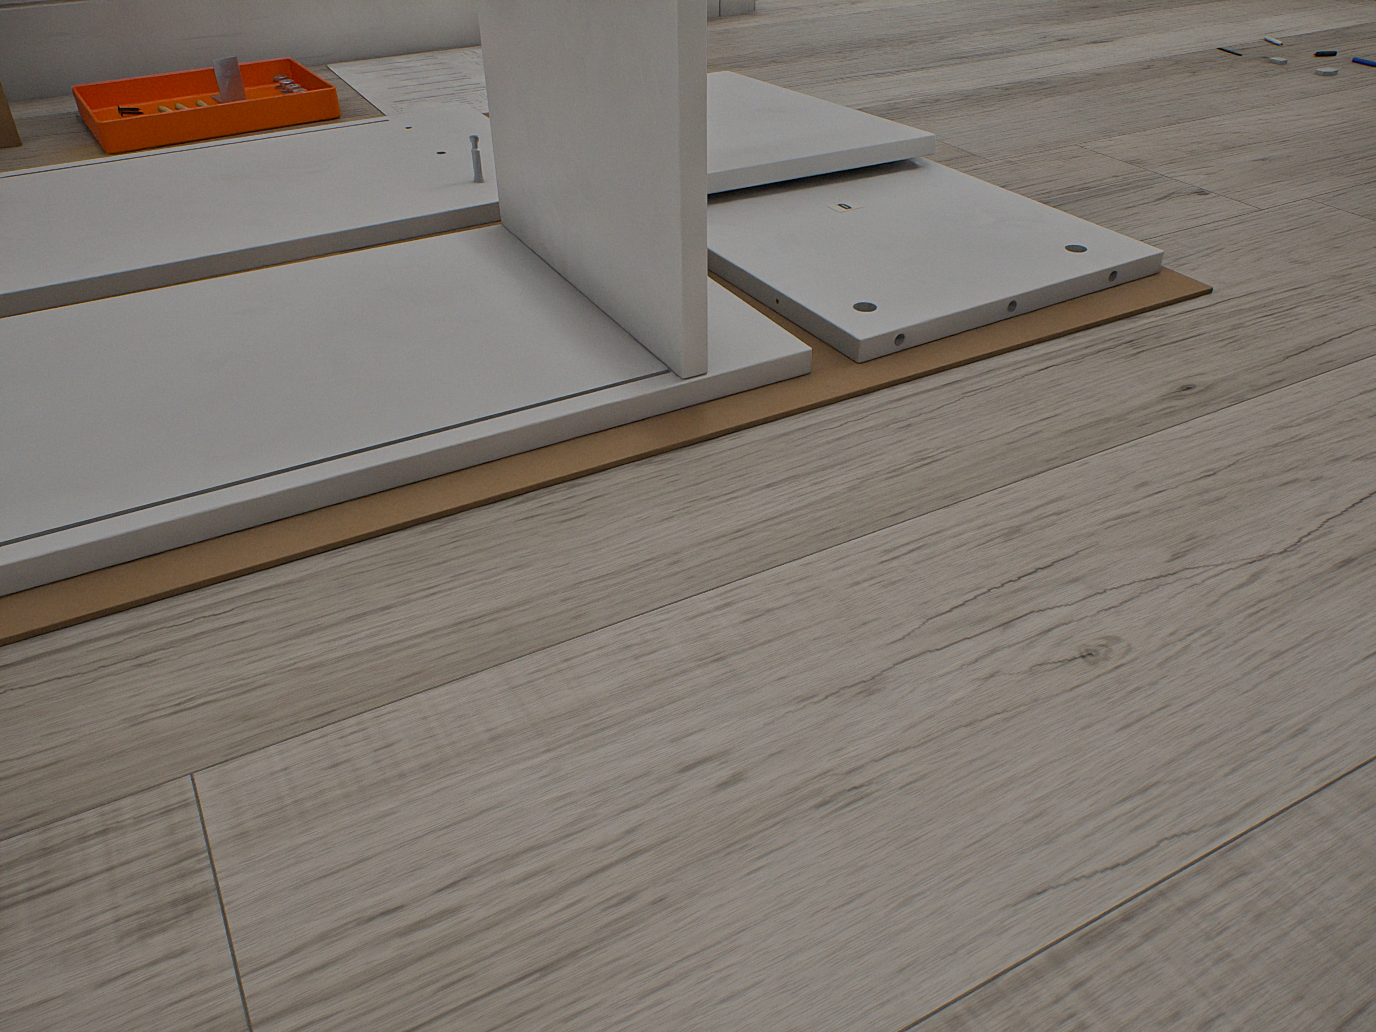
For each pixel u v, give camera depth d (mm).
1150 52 1312
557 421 568
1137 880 355
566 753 403
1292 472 553
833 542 508
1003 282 702
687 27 499
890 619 463
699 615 466
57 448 545
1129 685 429
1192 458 565
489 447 556
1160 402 613
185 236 784
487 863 363
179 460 534
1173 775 391
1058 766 395
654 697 426
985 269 720
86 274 728
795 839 370
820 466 562
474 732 412
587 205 645
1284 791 385
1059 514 525
